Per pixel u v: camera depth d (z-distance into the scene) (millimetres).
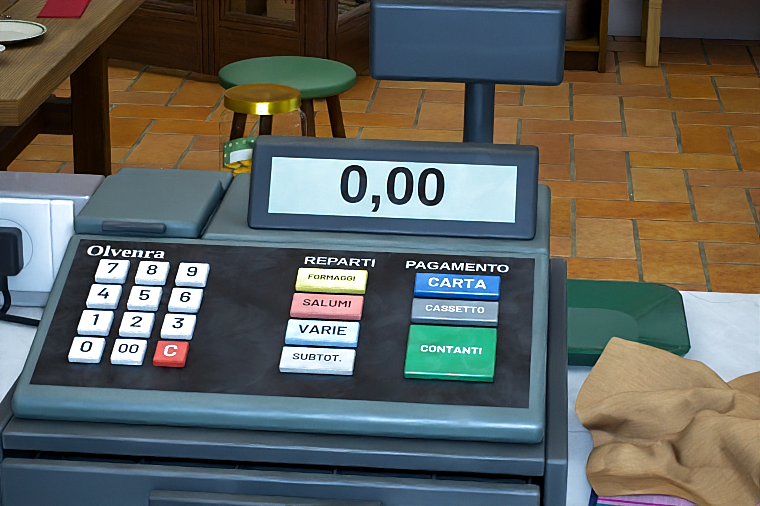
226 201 1378
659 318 1627
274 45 5917
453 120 5722
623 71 6327
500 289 1253
